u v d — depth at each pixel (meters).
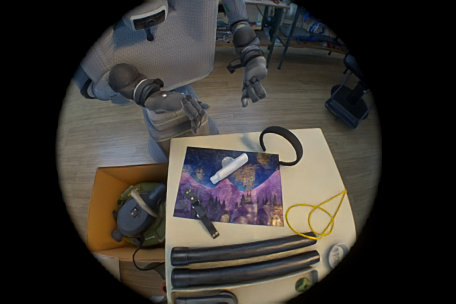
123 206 0.669
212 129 1.085
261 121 1.349
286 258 0.344
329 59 1.927
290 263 0.331
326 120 1.371
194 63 0.460
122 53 0.335
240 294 0.323
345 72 1.749
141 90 0.286
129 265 0.819
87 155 1.174
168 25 0.341
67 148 1.204
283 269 0.325
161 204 0.743
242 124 1.331
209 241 0.388
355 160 1.172
